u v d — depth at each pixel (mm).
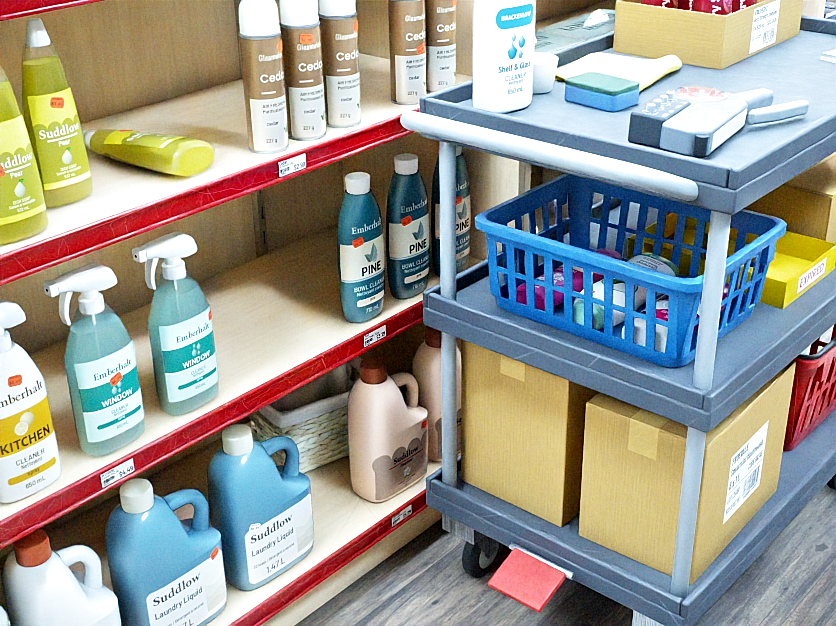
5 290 1784
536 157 1387
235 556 1800
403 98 1829
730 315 1741
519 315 1762
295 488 1837
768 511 1886
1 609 1526
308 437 2099
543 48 2089
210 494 1782
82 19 1749
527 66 1637
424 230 1945
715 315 1471
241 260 2148
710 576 1706
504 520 1849
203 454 2191
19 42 1681
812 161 1519
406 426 2013
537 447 1825
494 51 1596
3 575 1561
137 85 1859
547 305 1706
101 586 1643
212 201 1547
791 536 2144
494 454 1898
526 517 1883
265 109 1601
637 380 1564
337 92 1707
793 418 1982
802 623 1936
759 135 1541
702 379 1514
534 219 1832
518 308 1751
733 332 1701
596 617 1958
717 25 1816
